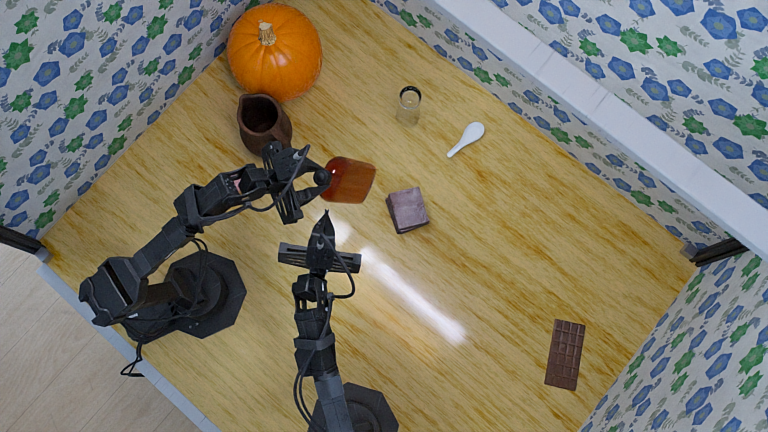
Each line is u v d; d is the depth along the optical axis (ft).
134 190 5.717
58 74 4.437
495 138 5.814
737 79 3.671
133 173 5.754
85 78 4.696
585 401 5.285
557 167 5.749
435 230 5.622
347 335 5.419
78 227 5.642
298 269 5.549
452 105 5.889
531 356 5.371
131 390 7.562
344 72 5.968
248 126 5.683
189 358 5.380
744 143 4.051
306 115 5.873
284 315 5.459
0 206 4.874
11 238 5.087
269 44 5.236
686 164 2.123
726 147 4.203
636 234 5.605
